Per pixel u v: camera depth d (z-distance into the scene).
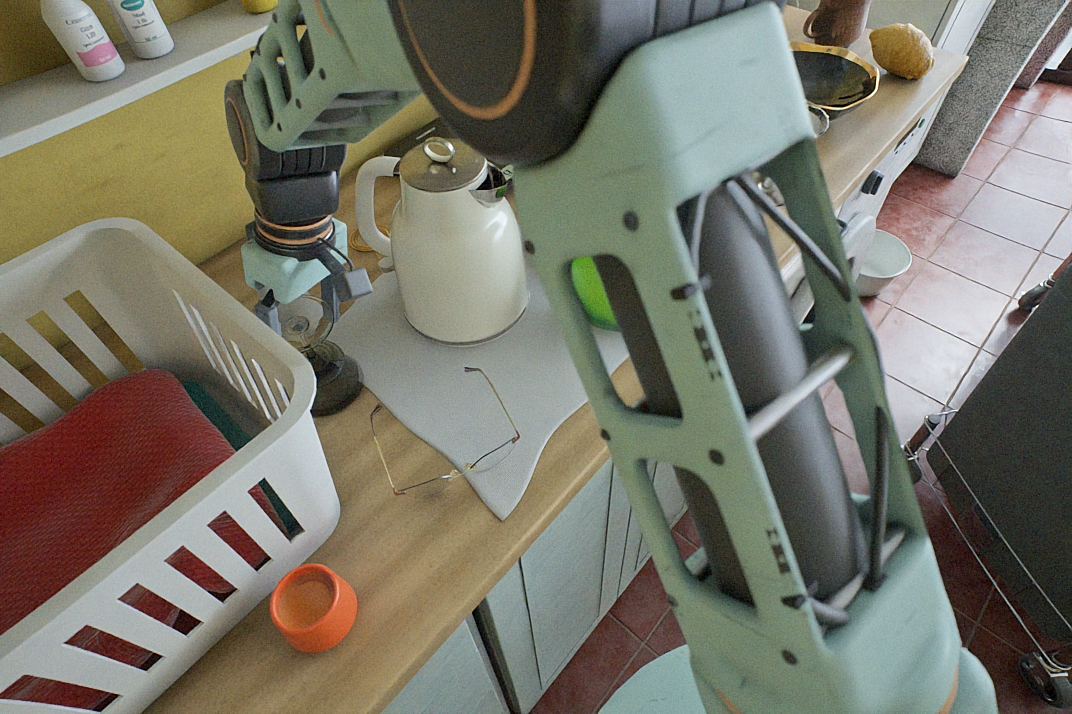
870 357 0.235
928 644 0.242
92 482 0.660
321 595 0.572
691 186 0.183
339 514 0.662
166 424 0.665
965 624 1.414
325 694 0.567
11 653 0.392
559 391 0.752
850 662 0.222
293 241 0.560
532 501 0.668
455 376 0.773
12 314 0.614
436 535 0.651
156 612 0.539
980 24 1.936
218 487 0.451
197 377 0.776
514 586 0.773
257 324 0.544
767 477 0.226
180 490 0.622
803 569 0.235
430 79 0.224
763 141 0.199
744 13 0.195
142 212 0.826
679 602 0.270
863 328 0.232
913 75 1.109
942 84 1.111
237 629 0.604
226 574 0.542
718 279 0.209
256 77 0.438
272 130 0.433
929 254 2.110
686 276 0.188
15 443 0.656
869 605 0.232
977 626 1.412
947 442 1.439
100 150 0.755
